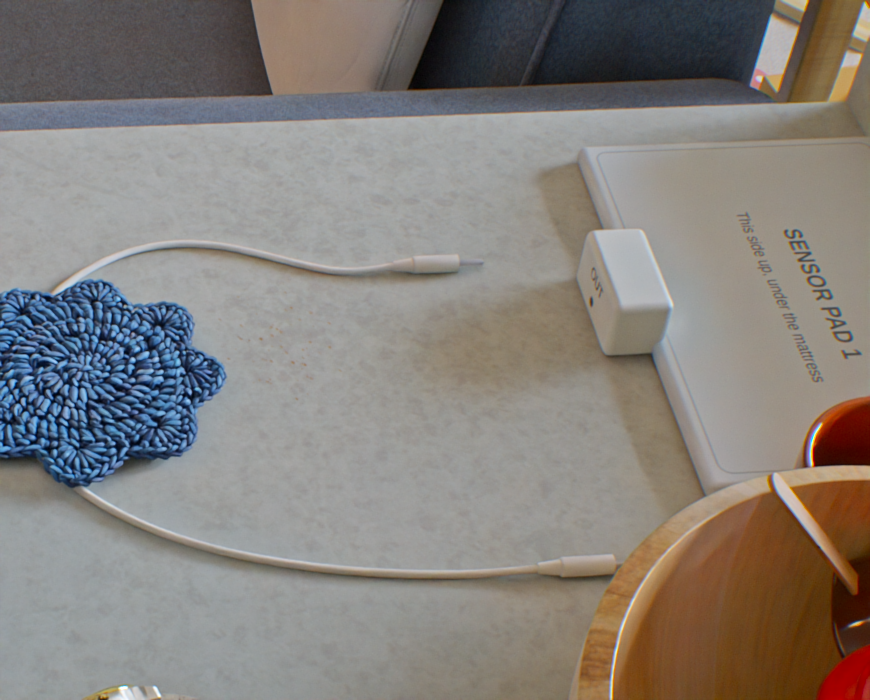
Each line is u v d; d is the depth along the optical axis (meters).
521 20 1.246
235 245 0.932
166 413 0.841
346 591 0.783
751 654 0.678
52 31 1.555
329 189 0.970
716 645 0.669
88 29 1.556
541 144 1.001
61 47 1.536
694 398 0.853
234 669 0.754
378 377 0.874
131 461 0.833
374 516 0.813
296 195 0.966
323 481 0.827
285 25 1.361
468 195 0.969
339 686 0.749
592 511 0.818
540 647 0.765
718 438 0.836
